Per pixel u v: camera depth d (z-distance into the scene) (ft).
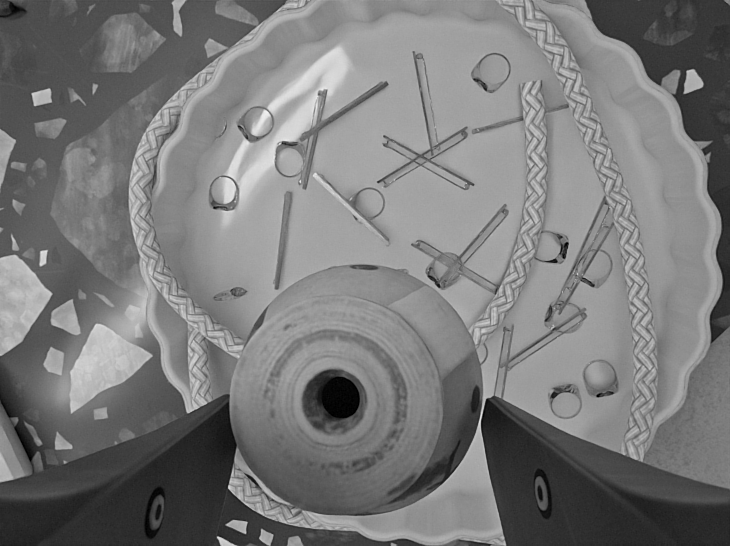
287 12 0.933
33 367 1.239
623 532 0.238
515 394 1.080
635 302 0.975
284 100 1.073
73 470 0.271
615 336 1.044
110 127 1.153
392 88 1.044
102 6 1.127
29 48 1.156
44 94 1.164
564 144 1.017
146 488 0.289
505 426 0.405
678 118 0.874
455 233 1.060
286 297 0.479
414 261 1.076
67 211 1.187
